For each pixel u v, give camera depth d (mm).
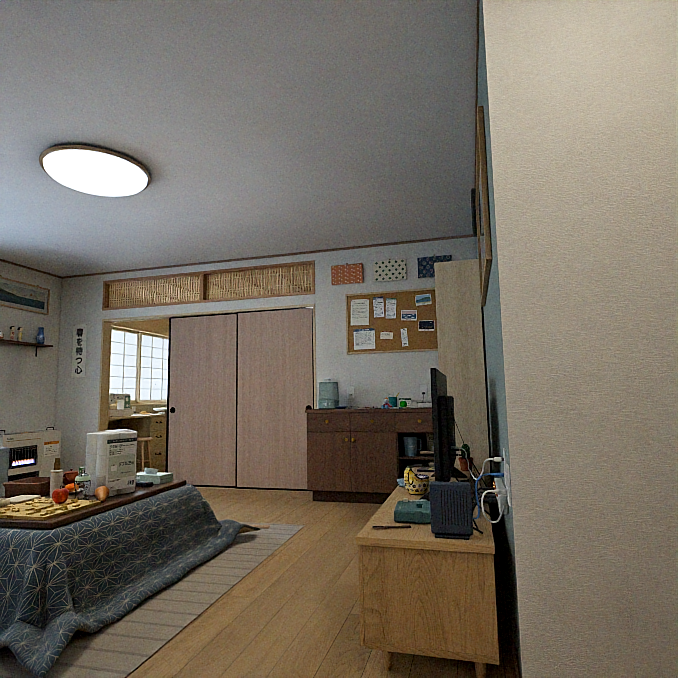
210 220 4024
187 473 5071
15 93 2332
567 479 1391
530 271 1480
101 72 2194
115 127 2636
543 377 1437
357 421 4141
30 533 1968
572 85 1507
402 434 4319
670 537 1308
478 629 1474
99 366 5455
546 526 1392
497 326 1706
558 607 1361
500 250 1511
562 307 1444
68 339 5612
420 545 1536
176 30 1954
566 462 1396
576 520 1373
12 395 5043
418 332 4519
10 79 2230
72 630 1699
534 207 1497
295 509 3923
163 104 2439
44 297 5470
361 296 4707
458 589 1501
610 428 1375
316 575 2452
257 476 4823
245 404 4943
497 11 1597
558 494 1393
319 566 2583
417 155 3003
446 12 1887
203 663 1651
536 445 1422
